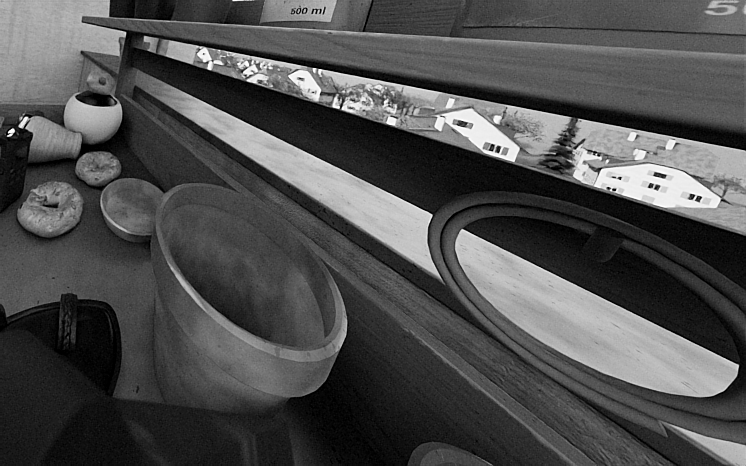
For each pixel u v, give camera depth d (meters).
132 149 0.584
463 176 0.172
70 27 1.310
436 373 0.164
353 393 0.198
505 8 0.112
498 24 0.113
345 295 0.209
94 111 0.514
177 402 0.172
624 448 0.144
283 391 0.128
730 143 0.083
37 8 1.209
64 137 0.459
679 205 41.504
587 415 0.153
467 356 0.193
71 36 1.323
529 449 0.134
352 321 0.204
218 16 0.314
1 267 0.259
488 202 0.144
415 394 0.170
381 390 0.185
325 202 0.276
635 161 45.404
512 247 0.153
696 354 0.173
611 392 0.109
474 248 0.246
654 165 43.418
